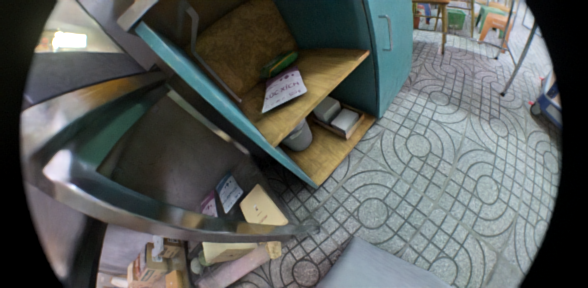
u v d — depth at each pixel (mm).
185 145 580
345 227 487
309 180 506
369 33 315
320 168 614
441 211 315
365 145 648
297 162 694
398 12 316
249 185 607
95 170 57
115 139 97
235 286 492
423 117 542
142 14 74
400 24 357
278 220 423
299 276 435
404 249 323
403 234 357
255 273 511
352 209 517
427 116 531
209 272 379
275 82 436
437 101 528
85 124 57
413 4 609
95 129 71
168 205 117
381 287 90
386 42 355
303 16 431
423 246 289
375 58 374
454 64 537
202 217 150
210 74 485
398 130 590
